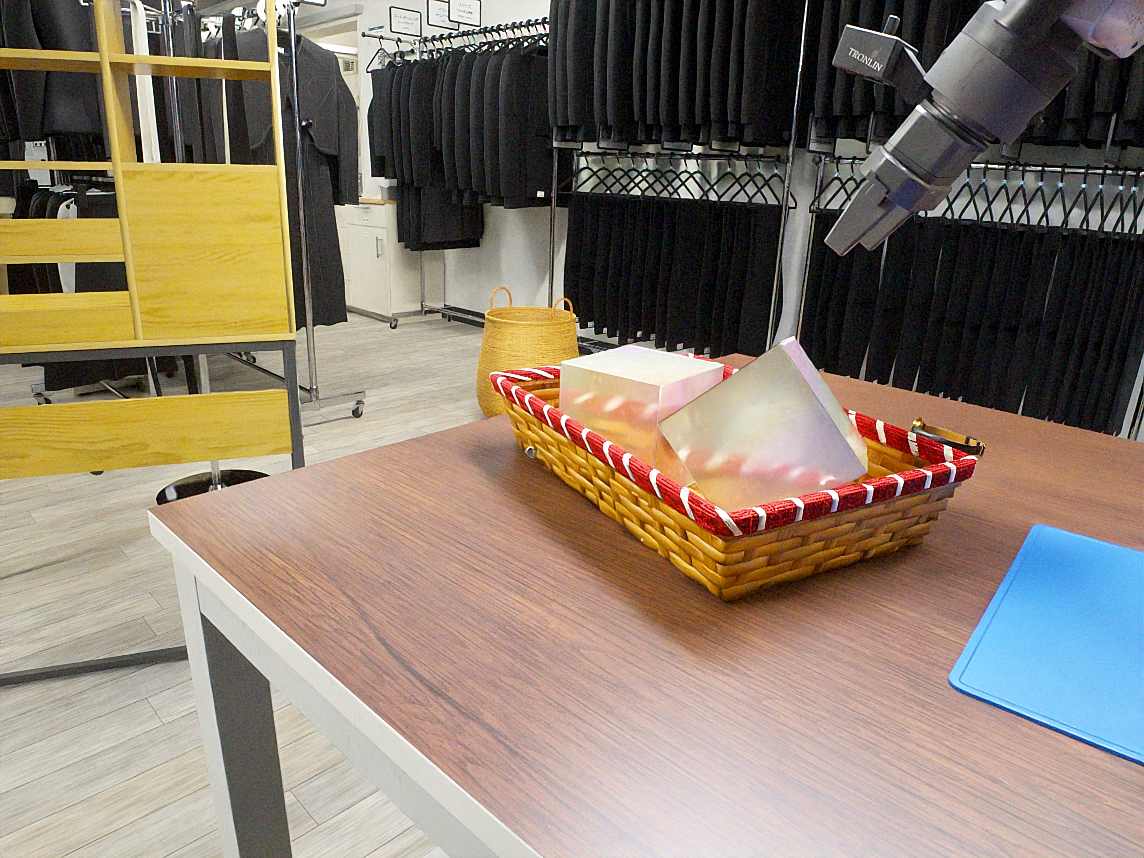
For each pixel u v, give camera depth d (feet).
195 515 1.880
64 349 3.950
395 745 1.200
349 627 1.452
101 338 4.001
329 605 1.522
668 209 11.149
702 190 11.684
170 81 6.660
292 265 9.603
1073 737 1.219
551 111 11.672
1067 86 6.962
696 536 1.573
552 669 1.356
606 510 1.969
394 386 12.166
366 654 1.374
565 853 0.982
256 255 4.166
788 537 1.578
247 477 8.355
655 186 12.874
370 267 16.864
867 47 1.938
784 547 1.584
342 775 4.342
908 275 9.534
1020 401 8.950
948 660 1.420
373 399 11.445
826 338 9.722
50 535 6.918
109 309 3.973
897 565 1.778
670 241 11.373
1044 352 8.226
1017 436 2.764
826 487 1.629
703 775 1.124
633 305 12.033
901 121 8.270
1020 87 1.753
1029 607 1.599
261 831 2.184
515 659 1.380
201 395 4.309
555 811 1.049
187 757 4.402
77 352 3.985
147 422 4.240
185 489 7.972
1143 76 6.520
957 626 1.534
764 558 1.579
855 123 8.914
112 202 7.930
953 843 1.012
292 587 1.580
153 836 3.854
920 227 8.716
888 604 1.609
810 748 1.185
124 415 4.182
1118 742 1.199
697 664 1.386
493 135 12.807
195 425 4.344
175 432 4.314
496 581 1.641
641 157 11.762
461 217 15.642
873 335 9.320
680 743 1.188
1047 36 1.678
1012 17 1.640
